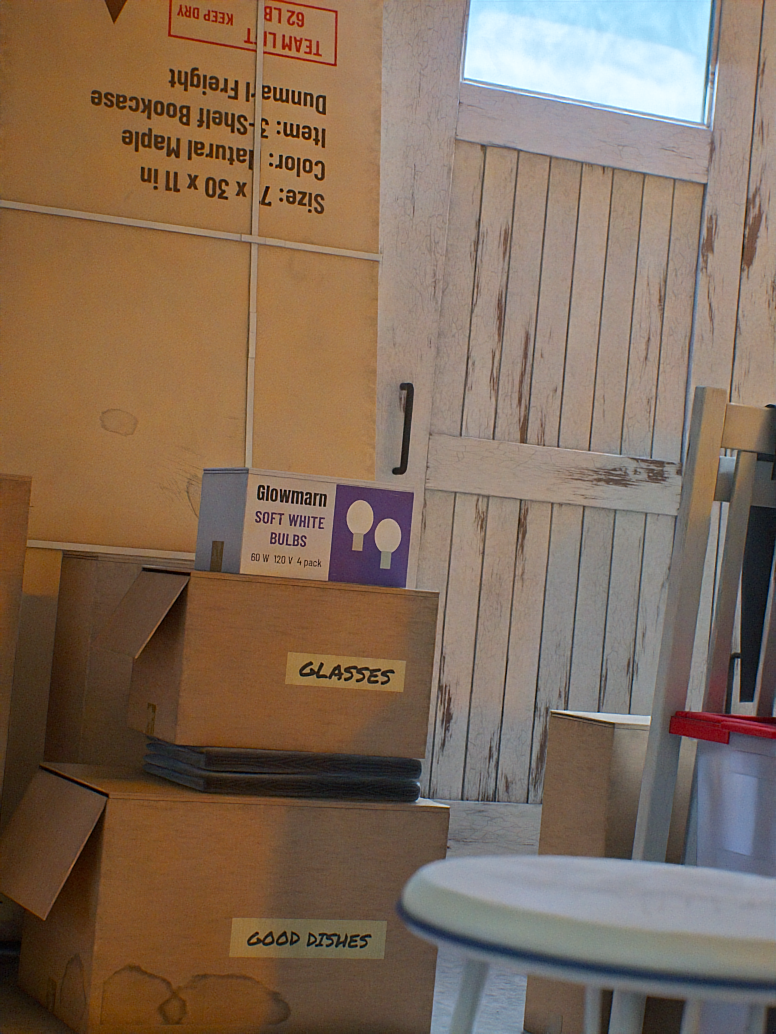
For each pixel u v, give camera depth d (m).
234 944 3.407
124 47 4.344
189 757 3.487
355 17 4.567
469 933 1.206
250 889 3.417
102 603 3.789
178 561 4.229
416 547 4.739
